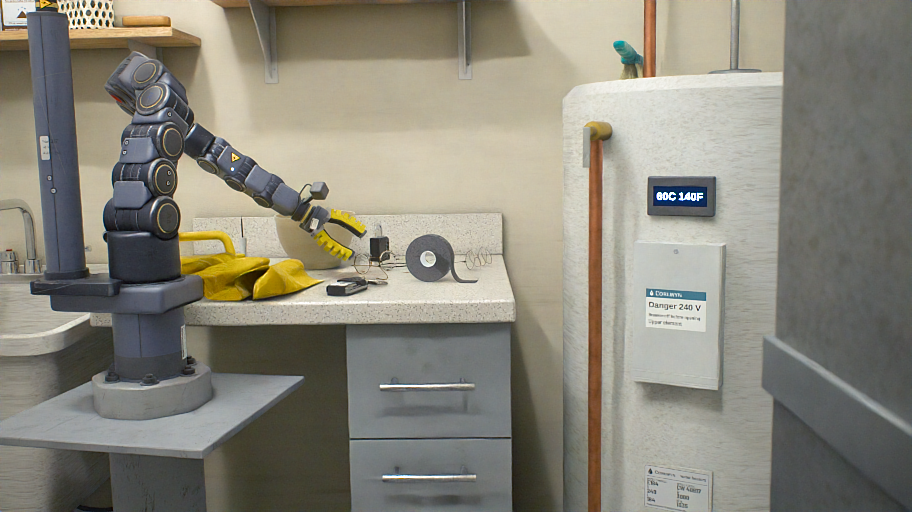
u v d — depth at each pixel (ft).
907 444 0.954
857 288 1.101
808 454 1.271
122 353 3.949
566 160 4.900
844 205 1.136
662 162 4.236
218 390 4.309
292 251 5.475
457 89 6.028
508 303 4.389
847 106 1.123
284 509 6.465
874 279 1.054
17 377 4.398
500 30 5.968
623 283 4.458
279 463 6.419
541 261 6.168
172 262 3.979
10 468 4.502
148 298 3.837
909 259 0.969
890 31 1.005
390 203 6.145
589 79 5.993
